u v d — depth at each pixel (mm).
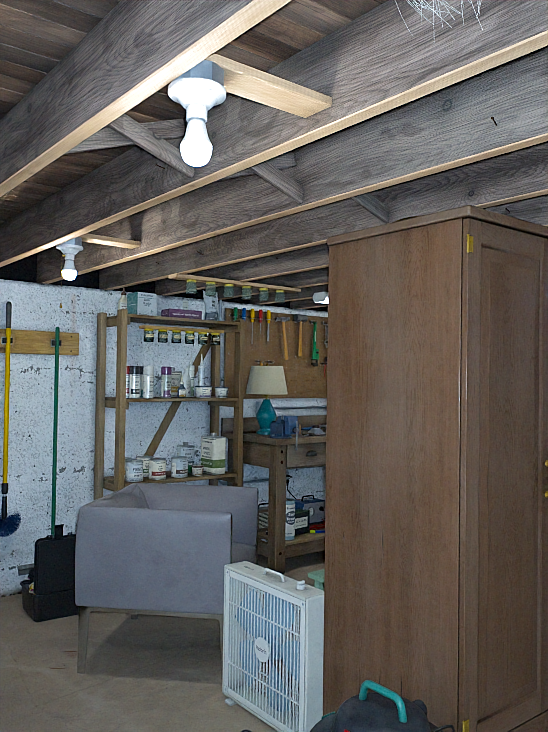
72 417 4156
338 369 2210
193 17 1112
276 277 4213
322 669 2364
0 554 3887
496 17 1124
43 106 1681
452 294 1858
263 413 4662
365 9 1354
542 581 2052
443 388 1875
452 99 1689
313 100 1413
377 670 2046
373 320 2091
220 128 1785
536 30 1066
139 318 4094
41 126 1690
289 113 1554
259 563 4658
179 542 2842
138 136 1780
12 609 3687
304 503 4968
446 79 1220
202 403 4743
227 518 2824
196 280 3685
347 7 1347
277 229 2898
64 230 2664
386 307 2050
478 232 1855
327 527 2235
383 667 2027
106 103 1381
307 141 1548
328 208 2644
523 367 1995
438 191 2220
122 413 3968
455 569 1830
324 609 2238
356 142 1954
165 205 2851
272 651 2521
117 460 3969
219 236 3257
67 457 4139
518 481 1975
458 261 1845
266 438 4410
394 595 1999
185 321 4266
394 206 2371
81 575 2898
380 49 1332
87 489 4214
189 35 1121
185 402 4655
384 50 1323
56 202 2737
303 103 1429
